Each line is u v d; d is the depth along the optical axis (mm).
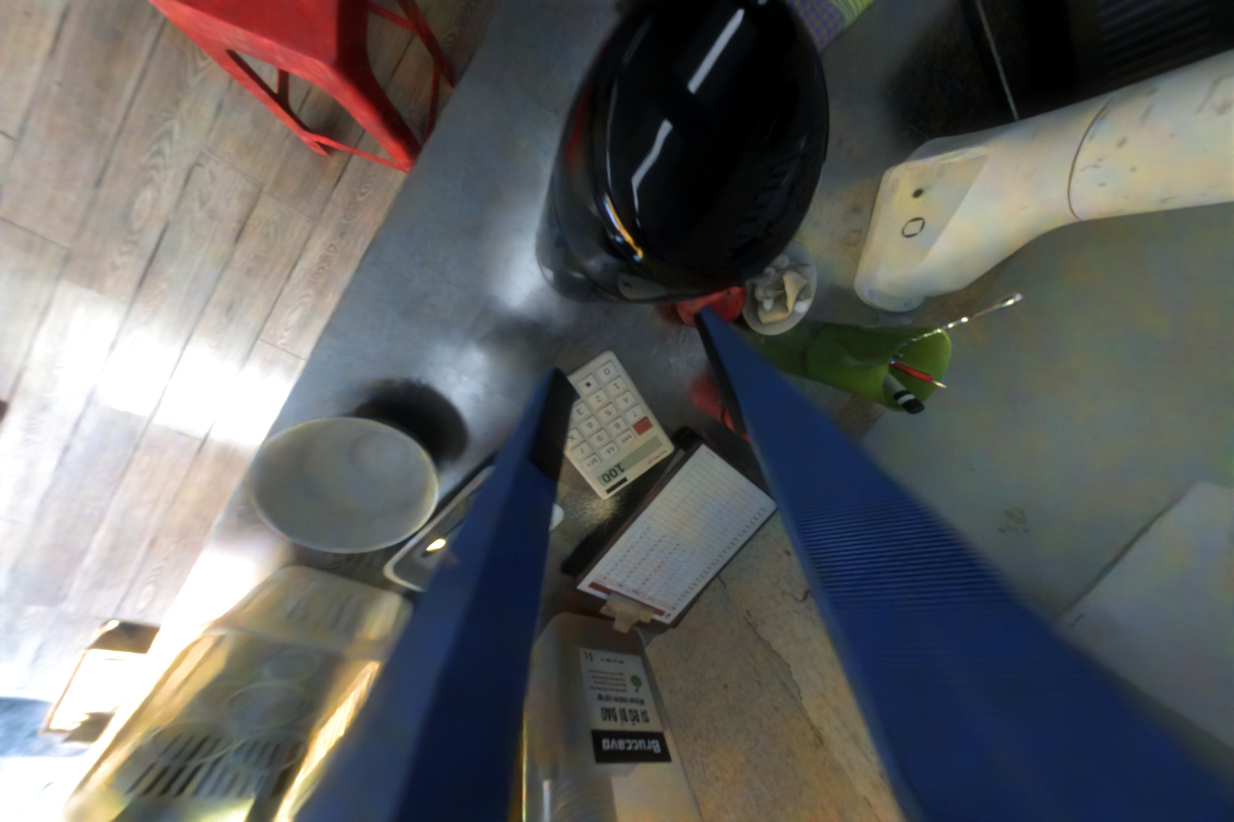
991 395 449
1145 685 273
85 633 1040
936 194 350
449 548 51
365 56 522
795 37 90
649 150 89
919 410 346
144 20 683
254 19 439
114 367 849
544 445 67
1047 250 481
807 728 430
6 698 1040
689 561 475
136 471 935
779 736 449
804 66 93
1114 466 340
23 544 922
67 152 713
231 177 792
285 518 276
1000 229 322
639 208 94
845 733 326
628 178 90
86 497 924
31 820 1199
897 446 509
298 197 836
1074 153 268
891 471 498
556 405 78
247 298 875
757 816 426
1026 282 482
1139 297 386
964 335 512
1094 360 389
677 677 609
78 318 802
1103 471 344
